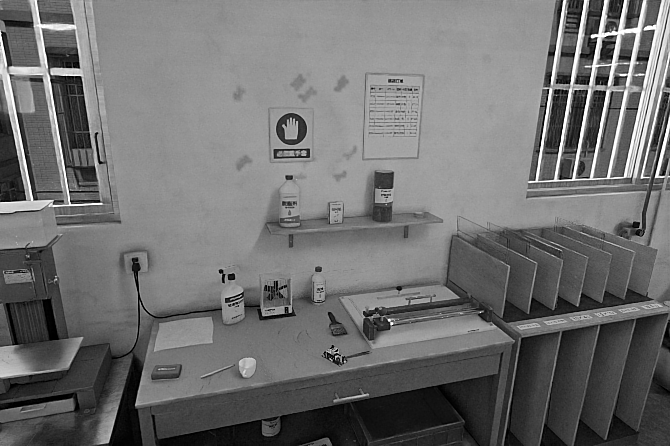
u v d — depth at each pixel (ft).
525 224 8.020
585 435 7.405
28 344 5.146
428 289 7.351
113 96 5.481
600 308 6.766
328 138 6.455
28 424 5.052
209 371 5.141
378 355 5.520
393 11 6.200
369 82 6.379
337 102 6.340
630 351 7.515
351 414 7.204
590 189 8.453
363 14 6.090
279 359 5.400
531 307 6.740
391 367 5.443
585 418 7.667
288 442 6.855
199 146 5.955
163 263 6.270
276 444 6.812
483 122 7.146
